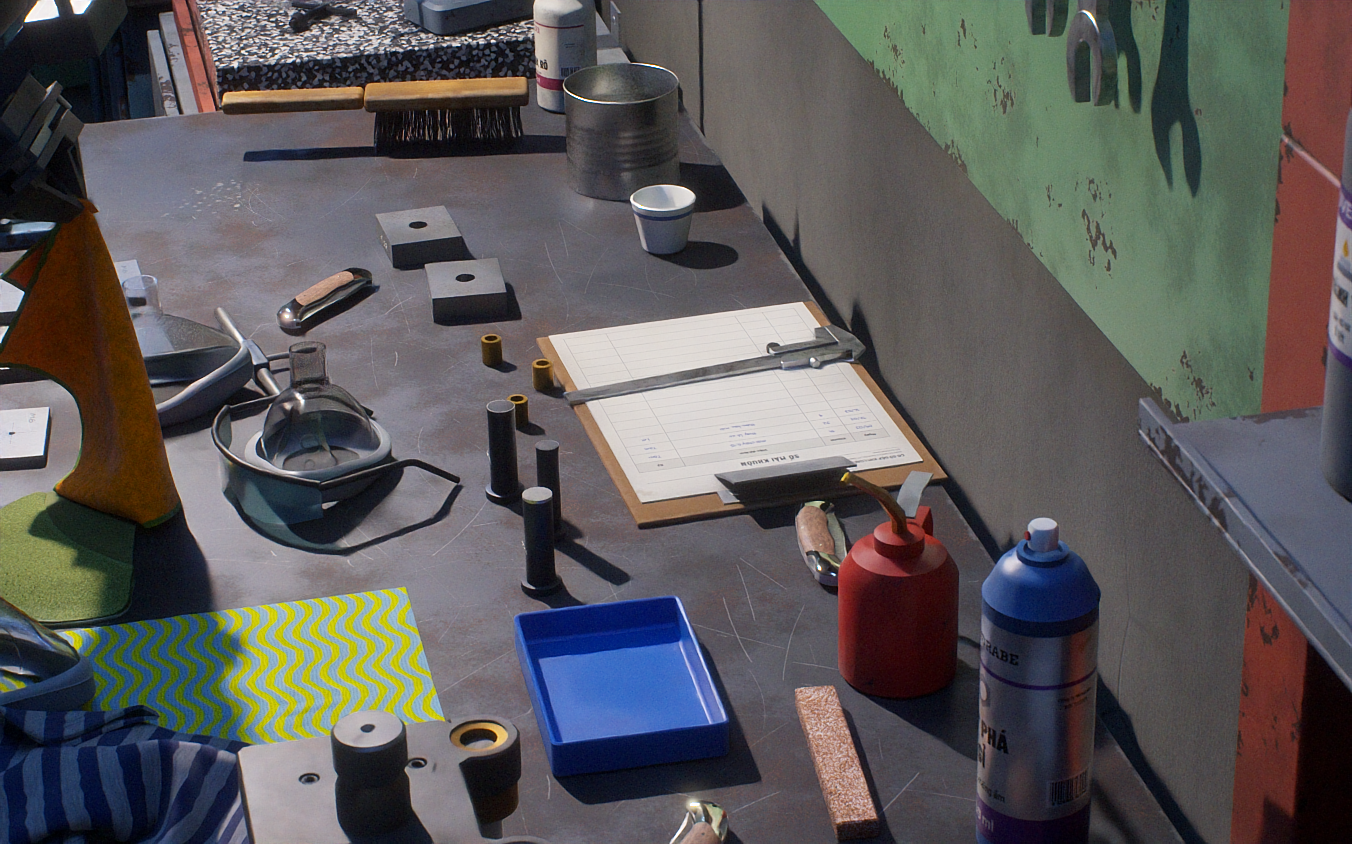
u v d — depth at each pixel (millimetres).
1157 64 1798
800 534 2044
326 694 1895
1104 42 1780
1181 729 2001
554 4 2773
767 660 1921
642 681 1894
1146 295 1862
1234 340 1731
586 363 2312
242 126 2806
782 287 2445
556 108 2812
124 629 1974
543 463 2044
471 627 1967
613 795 1786
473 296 2398
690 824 1743
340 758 1477
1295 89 1468
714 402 2246
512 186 2656
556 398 2271
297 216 2605
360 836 1489
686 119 2795
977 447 2378
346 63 2993
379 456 2151
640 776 1804
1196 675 1961
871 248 2615
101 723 1826
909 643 1856
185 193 2659
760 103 2952
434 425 2235
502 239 2549
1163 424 1352
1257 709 1612
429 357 2341
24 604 1992
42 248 2084
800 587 2004
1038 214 2047
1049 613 1635
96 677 1920
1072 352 2127
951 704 1868
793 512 2099
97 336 2116
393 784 1487
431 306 2414
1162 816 1753
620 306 2419
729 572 2025
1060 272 2016
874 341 2642
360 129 2791
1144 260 1858
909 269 2507
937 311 2441
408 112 2756
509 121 2727
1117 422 2052
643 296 2436
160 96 3224
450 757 1552
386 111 2714
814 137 2762
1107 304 1933
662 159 2619
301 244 2549
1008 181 2102
